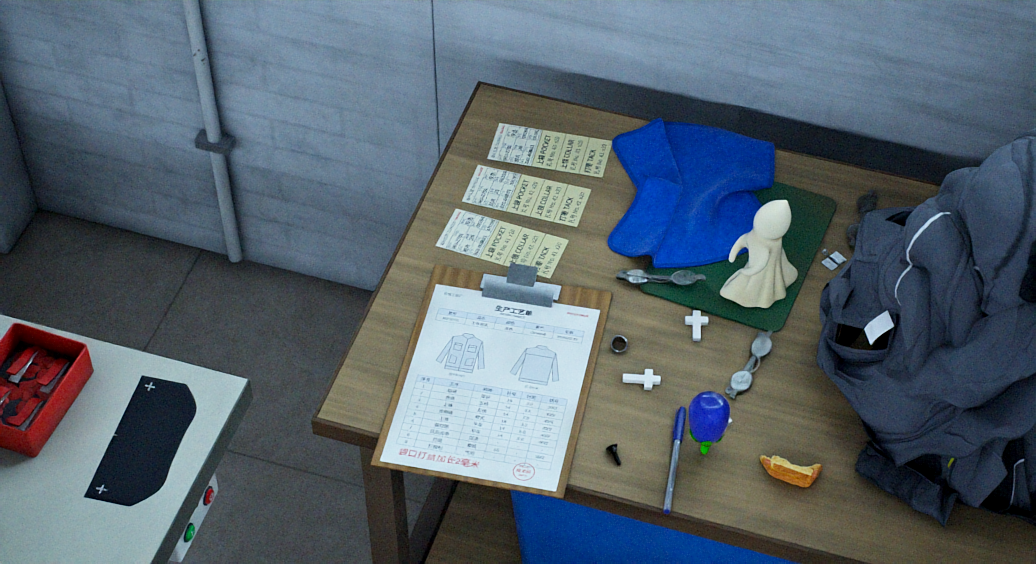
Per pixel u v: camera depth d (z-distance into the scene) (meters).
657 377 2.356
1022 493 2.206
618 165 2.599
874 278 2.316
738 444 2.299
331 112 3.054
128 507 2.182
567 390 2.347
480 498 2.789
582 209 2.546
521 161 2.603
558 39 2.783
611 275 2.472
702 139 2.627
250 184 3.253
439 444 2.295
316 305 3.350
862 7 2.567
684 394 2.348
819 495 2.251
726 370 2.371
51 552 2.143
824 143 2.771
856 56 2.633
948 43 2.566
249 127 3.144
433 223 2.531
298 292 3.369
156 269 3.404
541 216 2.538
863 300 2.340
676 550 2.483
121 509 2.180
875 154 2.756
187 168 3.275
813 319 2.424
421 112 2.989
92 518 2.173
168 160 3.275
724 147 2.617
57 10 3.078
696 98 2.784
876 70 2.640
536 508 2.511
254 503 3.083
